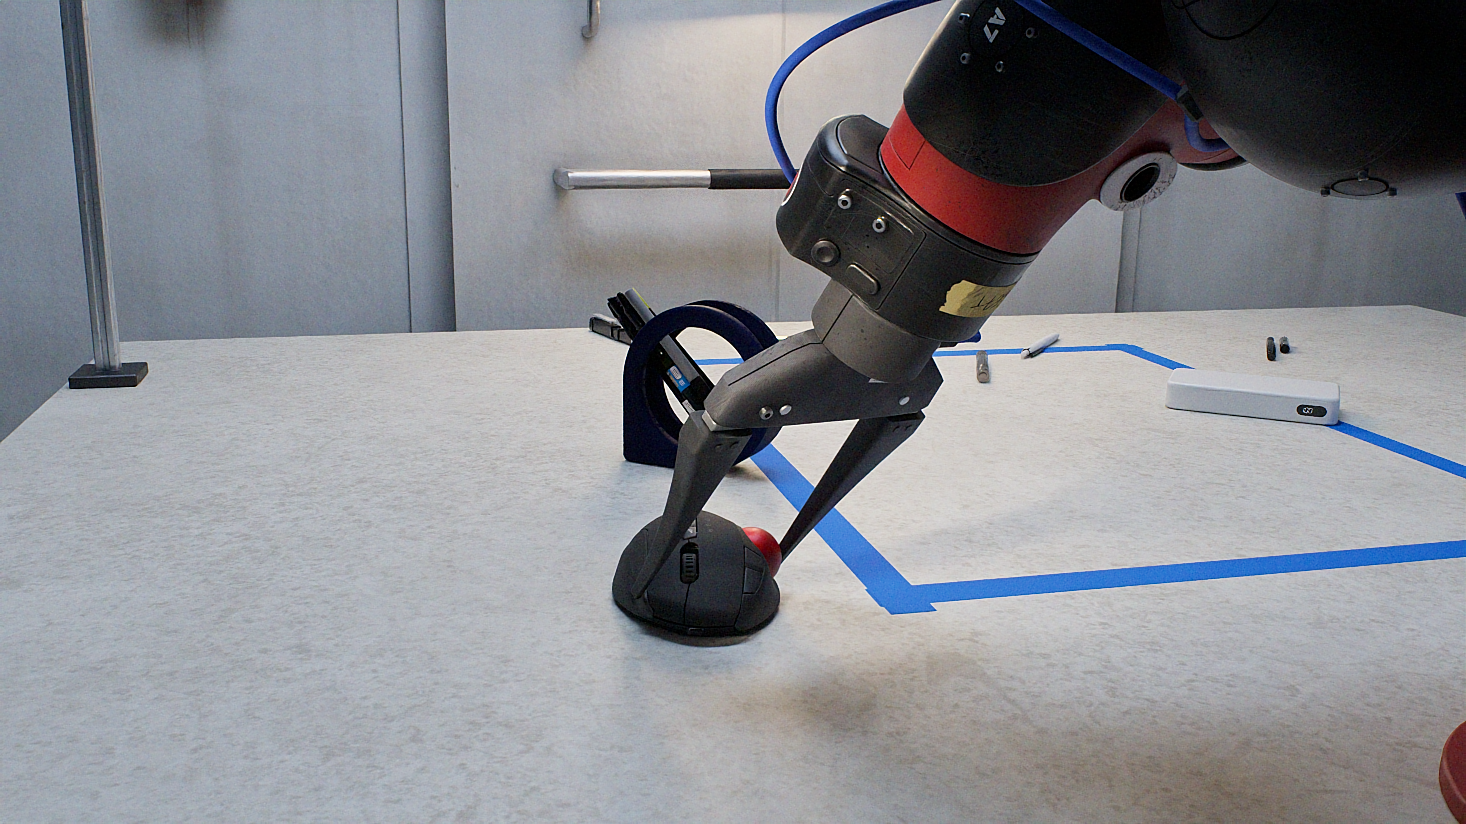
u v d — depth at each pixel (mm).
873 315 567
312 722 577
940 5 1715
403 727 574
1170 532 848
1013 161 495
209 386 1213
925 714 594
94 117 1165
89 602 705
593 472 961
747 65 1670
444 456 996
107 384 1199
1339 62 368
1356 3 360
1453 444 1076
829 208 541
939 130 505
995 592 741
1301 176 407
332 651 650
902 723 586
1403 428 1127
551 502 890
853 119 564
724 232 1716
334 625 681
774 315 1761
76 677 615
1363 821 509
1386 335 1576
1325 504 911
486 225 1636
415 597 721
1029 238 528
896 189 531
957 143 501
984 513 881
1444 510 901
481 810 509
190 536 811
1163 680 632
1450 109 369
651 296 1712
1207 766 551
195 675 620
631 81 1638
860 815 510
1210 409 1168
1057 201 514
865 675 633
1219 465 1004
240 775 531
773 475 959
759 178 1644
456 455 999
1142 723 588
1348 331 1598
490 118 1606
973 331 569
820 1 1674
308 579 744
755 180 1643
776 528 844
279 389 1205
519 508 876
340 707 592
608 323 1483
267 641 660
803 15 1673
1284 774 544
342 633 672
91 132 1163
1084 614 712
